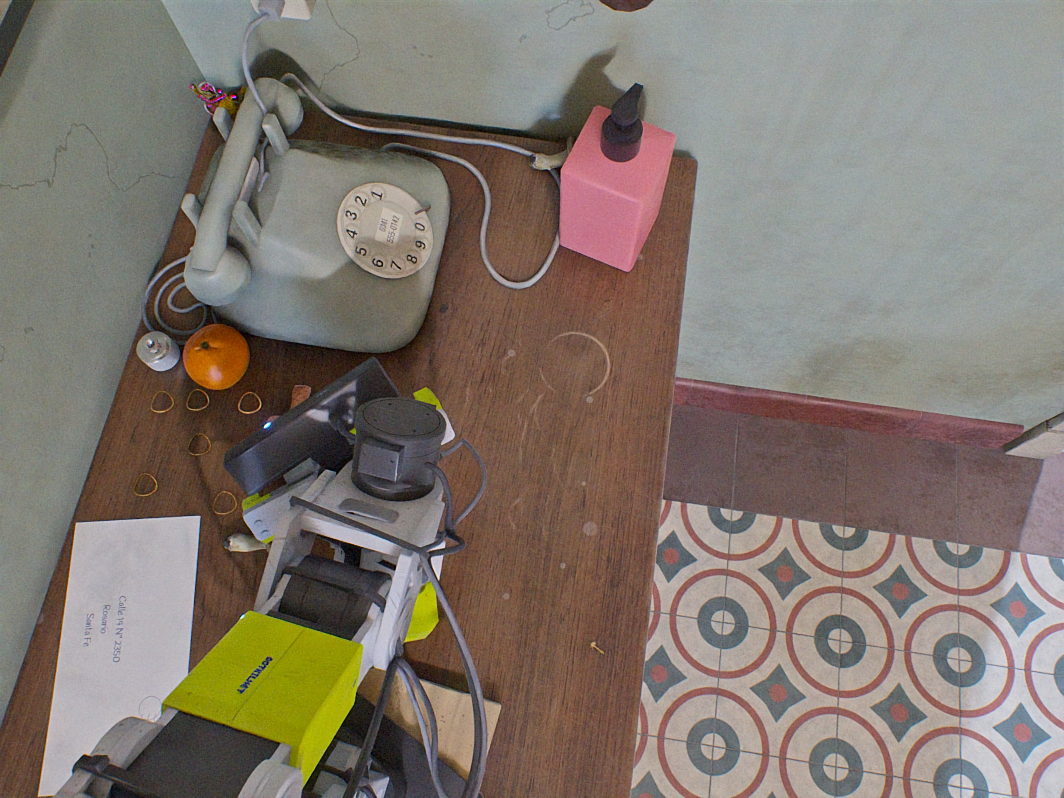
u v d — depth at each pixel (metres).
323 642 0.431
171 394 0.780
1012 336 1.156
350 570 0.482
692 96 0.807
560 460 0.754
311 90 0.888
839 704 1.392
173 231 0.839
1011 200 0.880
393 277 0.760
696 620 1.440
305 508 0.491
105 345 0.785
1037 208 0.886
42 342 0.695
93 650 0.702
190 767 0.344
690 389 1.490
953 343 1.202
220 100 0.894
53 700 0.689
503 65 0.807
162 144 0.833
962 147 0.815
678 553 1.479
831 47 0.723
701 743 1.376
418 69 0.831
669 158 0.736
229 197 0.693
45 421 0.714
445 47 0.796
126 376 0.787
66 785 0.321
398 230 0.765
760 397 1.478
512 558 0.725
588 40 0.759
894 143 0.825
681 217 0.836
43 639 0.707
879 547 1.478
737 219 0.992
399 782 0.618
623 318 0.800
